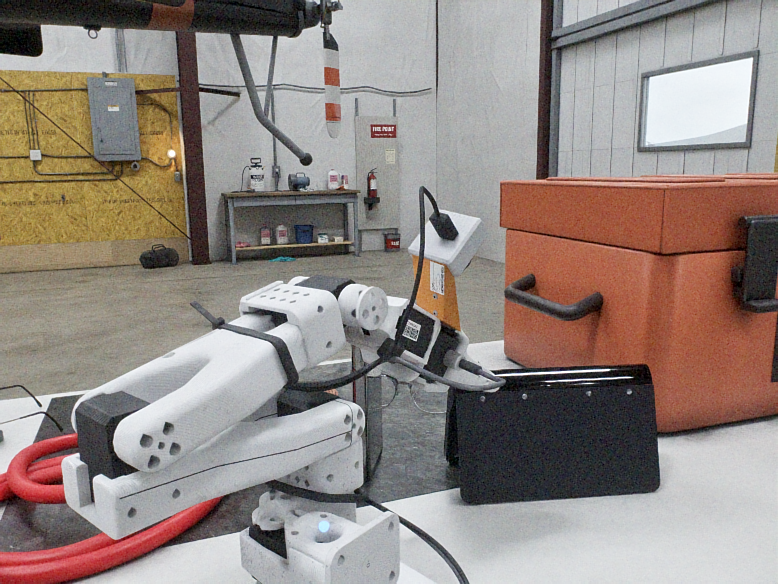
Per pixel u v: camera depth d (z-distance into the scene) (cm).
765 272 62.6
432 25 942.2
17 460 56.0
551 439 54.0
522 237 85.4
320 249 941.1
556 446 54.0
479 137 849.8
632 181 71.5
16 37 335.3
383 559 32.7
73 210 816.8
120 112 802.5
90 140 809.7
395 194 961.4
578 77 652.8
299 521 34.3
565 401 54.4
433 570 44.6
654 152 564.0
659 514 51.2
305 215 924.5
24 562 44.2
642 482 54.5
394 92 933.7
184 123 793.4
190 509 50.2
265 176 895.6
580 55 647.1
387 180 953.3
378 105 933.3
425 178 978.4
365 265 814.9
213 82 852.1
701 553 46.0
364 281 698.5
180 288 675.6
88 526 50.8
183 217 864.3
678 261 61.8
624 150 599.0
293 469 32.1
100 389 29.6
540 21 680.7
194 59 777.7
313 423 32.9
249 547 35.1
